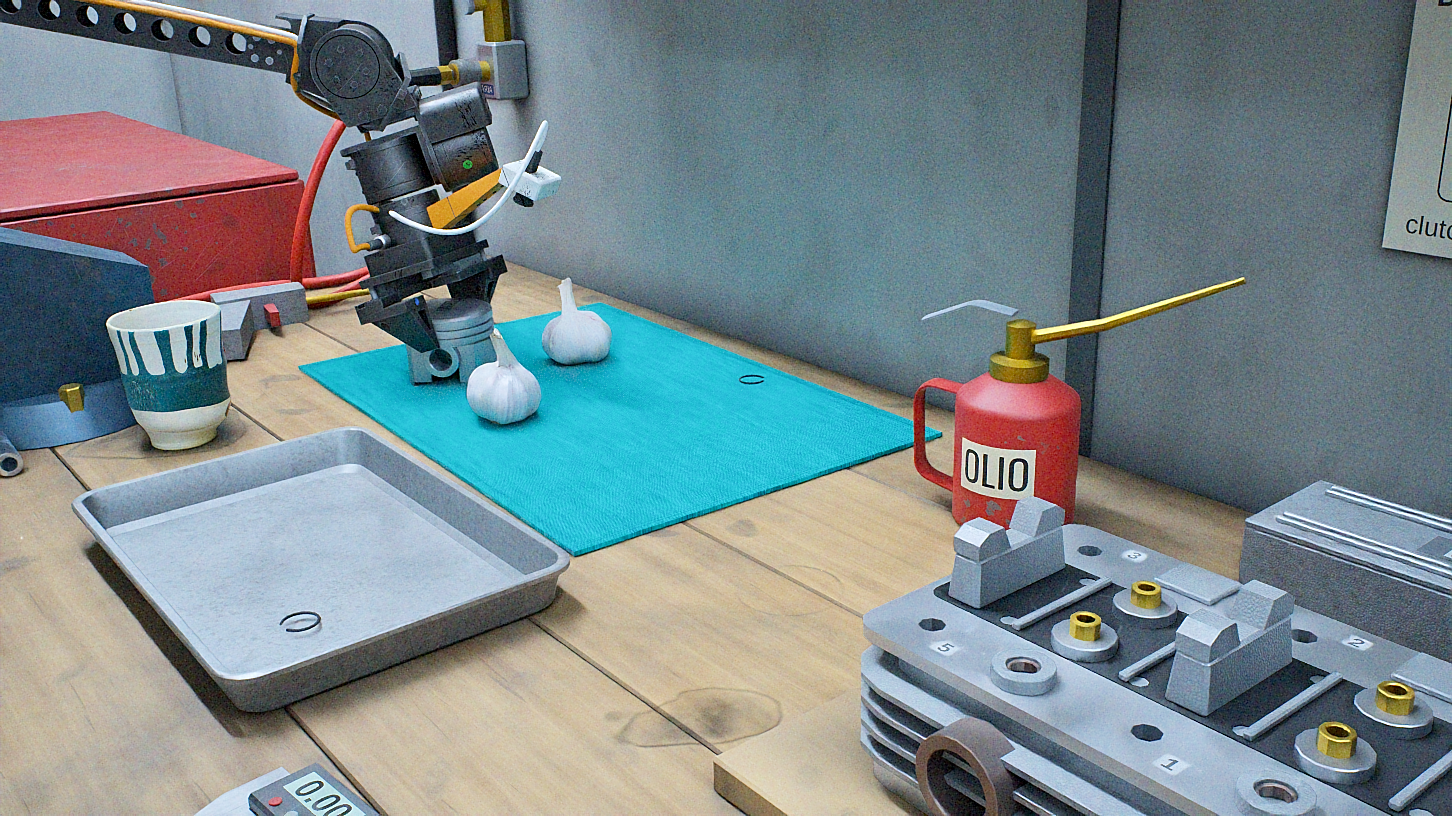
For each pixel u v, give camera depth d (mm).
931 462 946
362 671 688
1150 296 888
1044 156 929
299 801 574
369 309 1064
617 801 591
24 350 1029
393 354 1212
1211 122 824
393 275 1070
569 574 799
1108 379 931
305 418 1070
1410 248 742
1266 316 825
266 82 2057
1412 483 777
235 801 588
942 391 1061
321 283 1456
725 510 879
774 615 744
